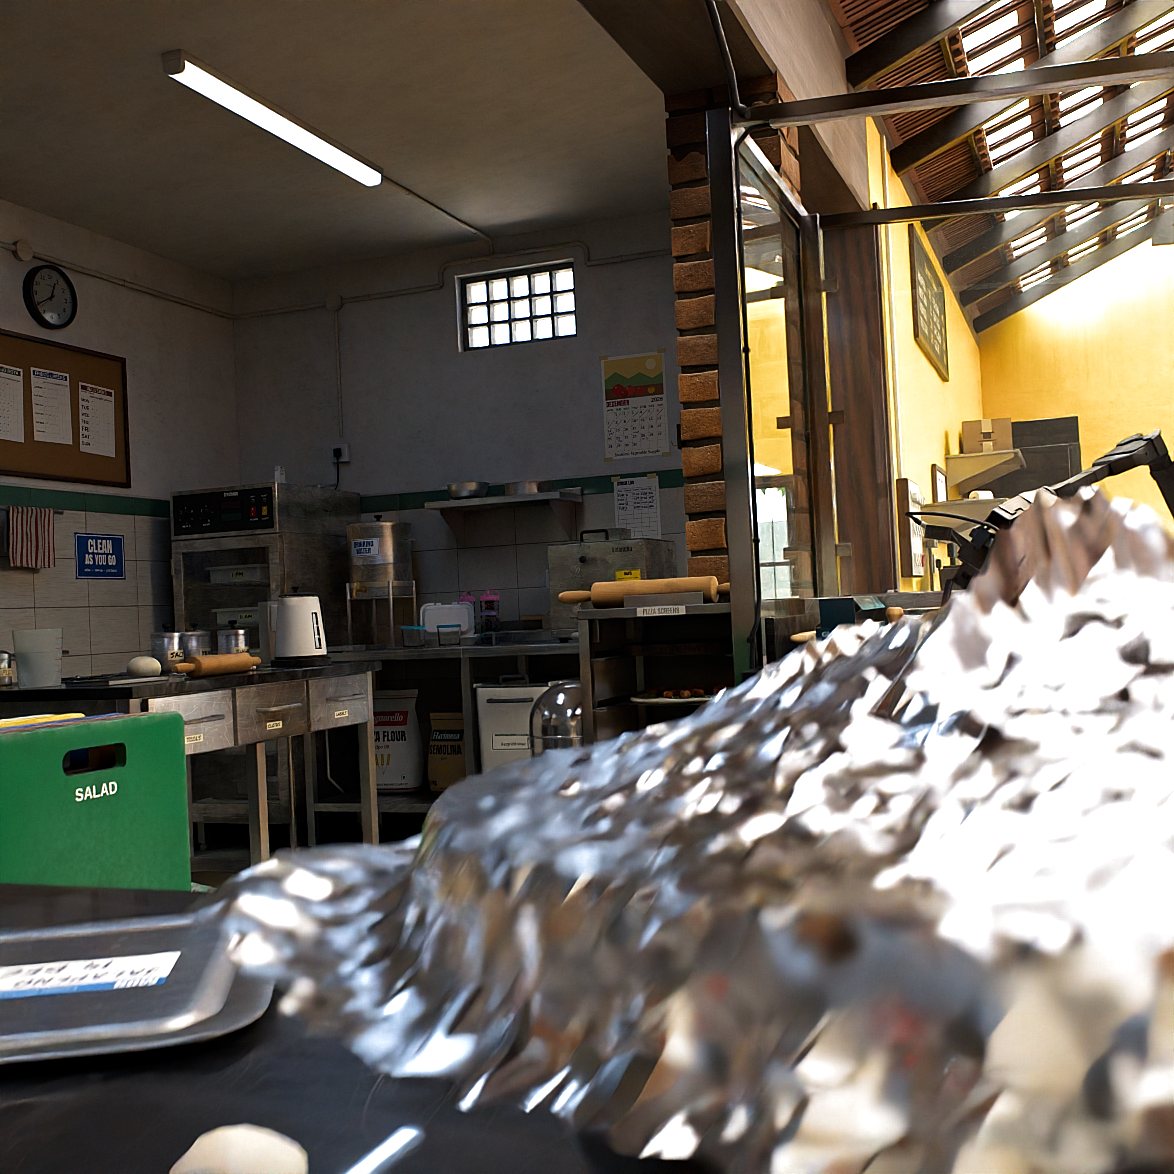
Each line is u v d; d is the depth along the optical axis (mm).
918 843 147
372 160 4917
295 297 6398
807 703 231
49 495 5298
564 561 5242
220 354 6416
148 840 1461
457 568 6067
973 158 5755
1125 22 4889
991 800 170
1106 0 4885
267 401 6459
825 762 197
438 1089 343
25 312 5236
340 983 183
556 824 182
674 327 5685
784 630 2673
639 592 2828
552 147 4871
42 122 4403
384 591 5800
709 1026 132
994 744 192
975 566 2357
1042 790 170
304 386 6380
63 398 5389
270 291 6452
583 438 5842
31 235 5288
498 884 162
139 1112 337
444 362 6098
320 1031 165
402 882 223
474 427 6041
